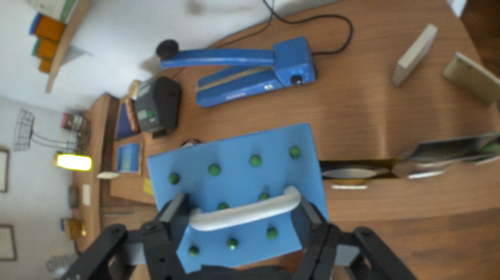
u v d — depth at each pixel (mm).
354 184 262
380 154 306
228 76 444
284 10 440
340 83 358
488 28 541
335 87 362
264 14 457
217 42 554
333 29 375
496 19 472
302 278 53
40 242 715
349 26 357
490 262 472
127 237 76
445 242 681
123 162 691
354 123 337
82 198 806
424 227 766
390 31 309
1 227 477
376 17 326
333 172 341
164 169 126
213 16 458
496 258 451
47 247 751
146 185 626
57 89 680
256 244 131
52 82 400
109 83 743
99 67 607
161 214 101
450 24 233
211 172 127
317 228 87
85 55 512
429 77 266
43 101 755
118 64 617
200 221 99
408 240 799
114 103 872
